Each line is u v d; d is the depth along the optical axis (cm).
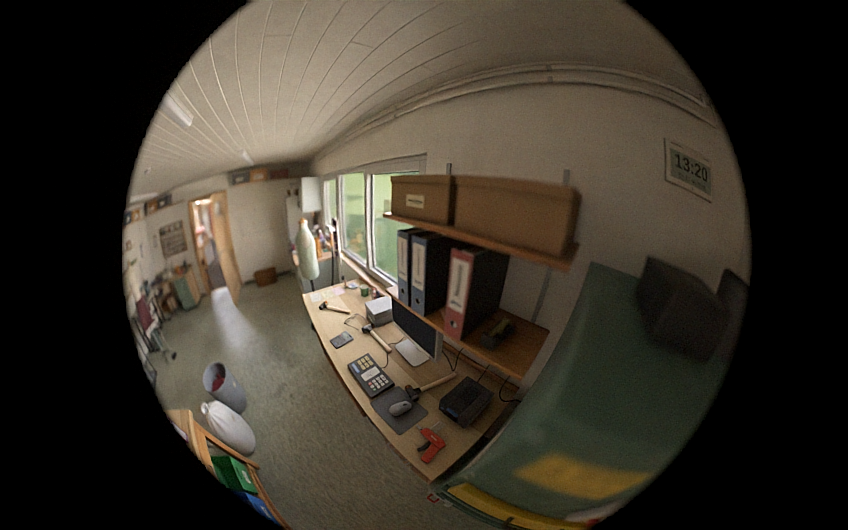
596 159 44.5
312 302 146.2
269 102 60.6
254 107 57.3
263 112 69.1
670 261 30.3
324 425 106.7
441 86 78.4
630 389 10.0
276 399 111.2
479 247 63.2
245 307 223.8
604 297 29.3
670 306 12.5
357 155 156.3
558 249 37.5
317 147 214.8
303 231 184.0
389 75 67.0
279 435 76.3
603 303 27.3
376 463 84.7
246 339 165.6
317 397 133.1
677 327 11.0
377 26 30.0
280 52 25.8
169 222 101.8
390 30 33.3
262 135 109.0
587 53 25.3
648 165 30.8
